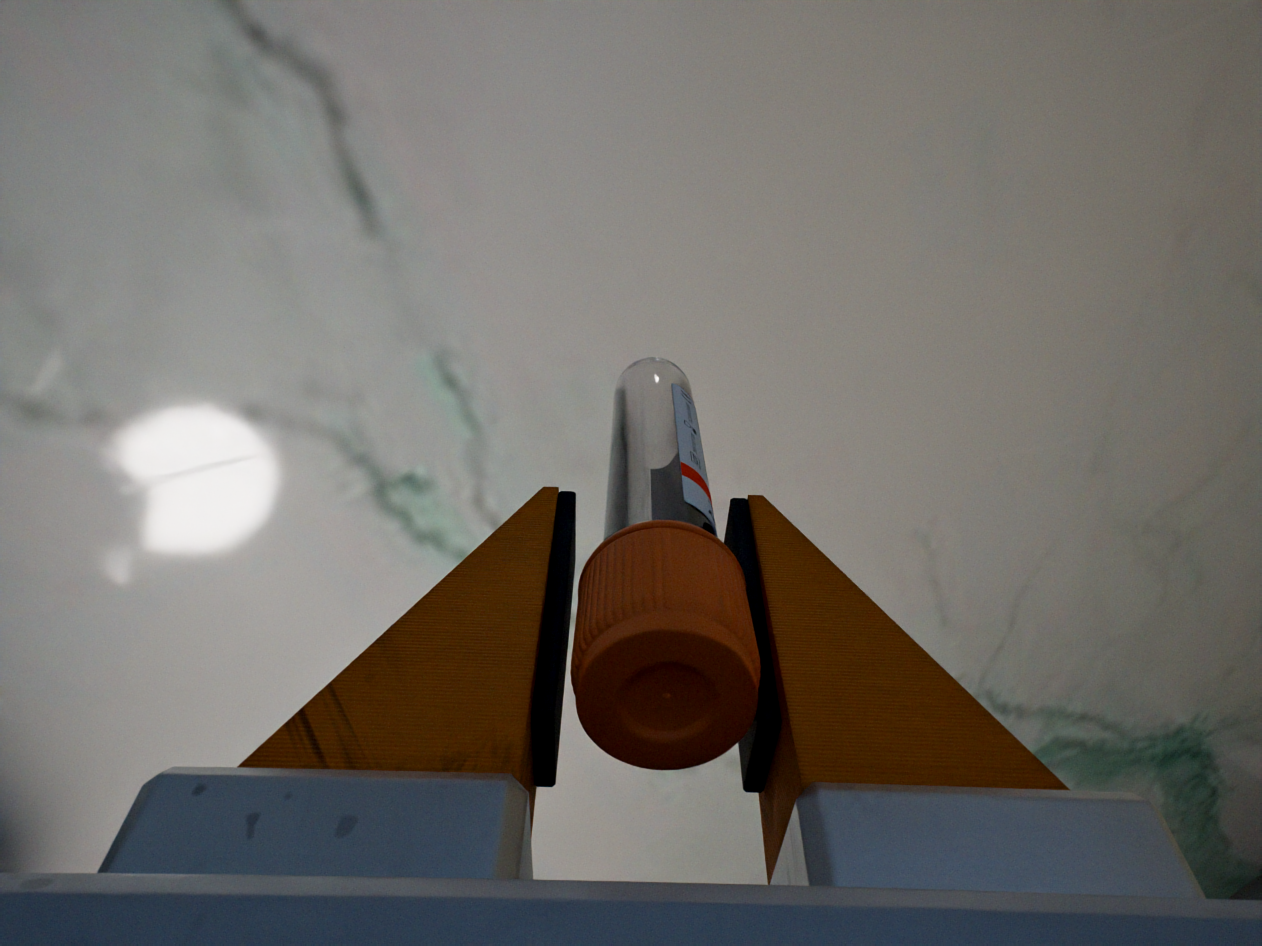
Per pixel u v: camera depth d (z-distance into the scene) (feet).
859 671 0.243
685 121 1.478
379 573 1.616
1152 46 1.758
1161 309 2.070
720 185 1.547
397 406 1.499
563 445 1.646
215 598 1.523
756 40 1.466
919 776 0.214
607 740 0.237
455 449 1.570
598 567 0.261
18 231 1.209
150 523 1.431
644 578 0.239
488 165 1.393
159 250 1.278
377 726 0.218
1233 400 2.303
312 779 0.195
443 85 1.323
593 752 1.995
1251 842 3.438
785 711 0.233
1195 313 2.117
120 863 0.178
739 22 1.444
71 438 1.338
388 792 0.193
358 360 1.444
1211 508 2.462
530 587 0.265
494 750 0.214
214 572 1.503
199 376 1.367
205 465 1.425
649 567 0.245
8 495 1.340
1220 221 2.022
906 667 0.245
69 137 1.187
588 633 0.234
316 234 1.344
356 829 0.186
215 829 0.185
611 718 0.234
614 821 2.112
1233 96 1.885
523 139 1.396
